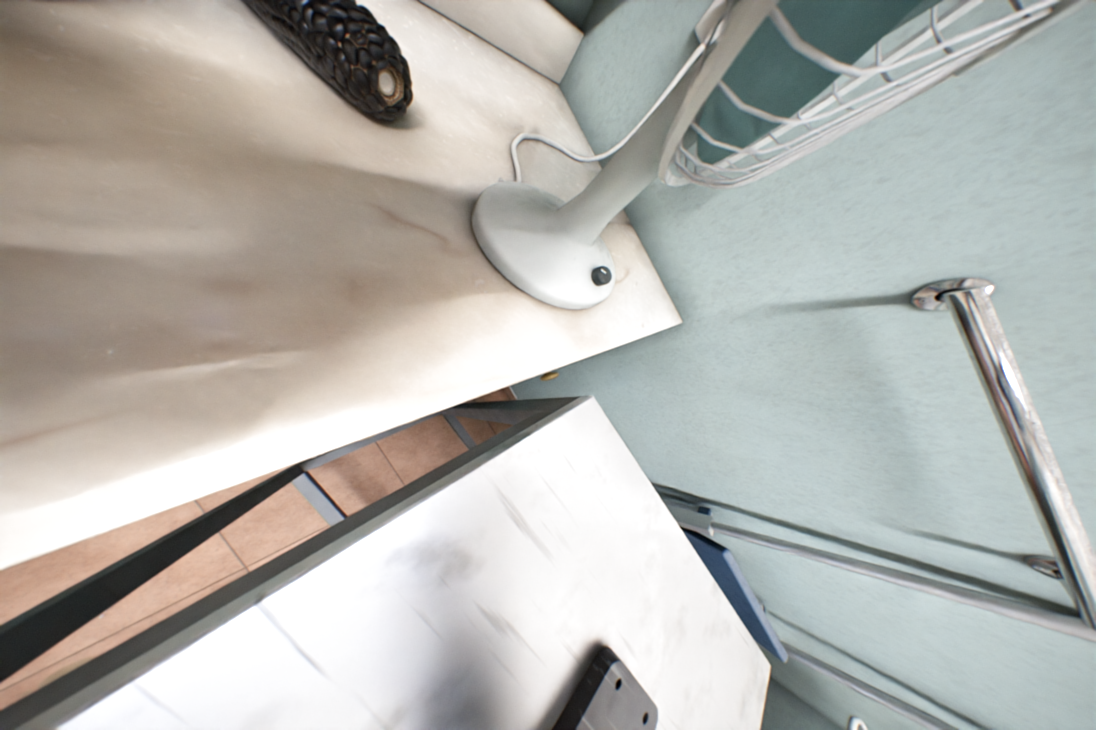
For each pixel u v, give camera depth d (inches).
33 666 18.31
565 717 4.88
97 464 3.60
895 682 16.63
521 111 11.59
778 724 23.89
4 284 3.55
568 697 5.10
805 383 12.49
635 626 6.42
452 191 8.28
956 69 3.37
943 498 10.87
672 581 7.56
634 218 14.71
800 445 14.00
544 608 5.28
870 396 11.02
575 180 12.69
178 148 4.89
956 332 8.69
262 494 16.41
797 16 3.06
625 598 6.47
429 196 7.75
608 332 11.04
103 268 4.05
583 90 13.49
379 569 4.01
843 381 11.43
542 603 5.28
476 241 8.31
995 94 6.58
